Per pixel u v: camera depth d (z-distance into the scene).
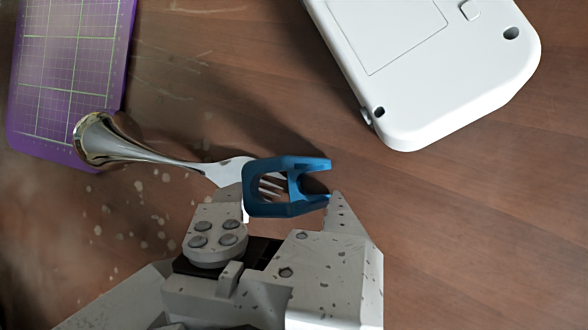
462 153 0.169
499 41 0.128
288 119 0.211
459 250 0.169
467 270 0.167
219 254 0.101
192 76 0.245
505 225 0.161
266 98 0.218
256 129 0.221
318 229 0.202
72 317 0.104
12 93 0.342
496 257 0.162
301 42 0.208
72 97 0.300
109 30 0.279
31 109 0.327
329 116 0.199
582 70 0.149
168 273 0.119
